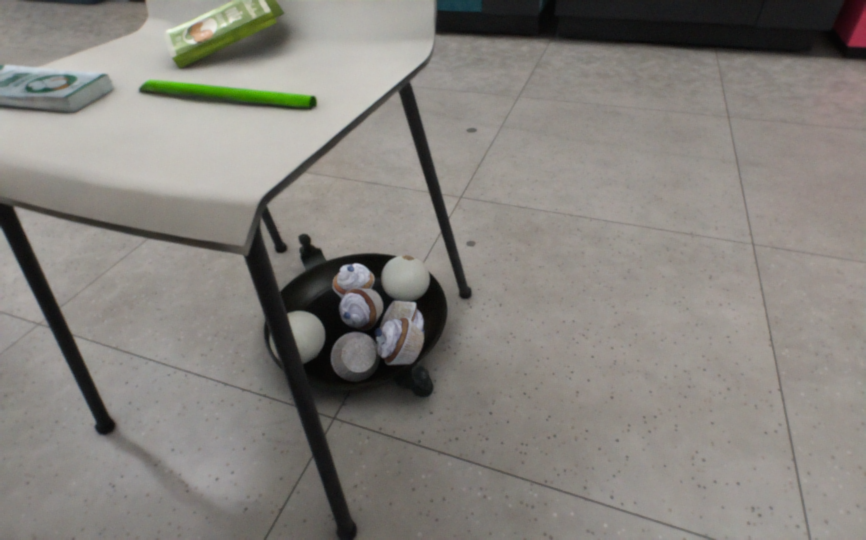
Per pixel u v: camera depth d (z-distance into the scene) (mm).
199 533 598
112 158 391
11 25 2529
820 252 939
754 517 585
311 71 523
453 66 1795
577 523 589
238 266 981
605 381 739
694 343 786
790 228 998
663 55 1789
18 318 895
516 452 660
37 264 544
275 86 495
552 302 868
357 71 507
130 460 675
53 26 2478
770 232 991
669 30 1832
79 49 2156
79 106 467
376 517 604
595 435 674
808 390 713
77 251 1041
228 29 547
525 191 1143
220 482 646
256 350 814
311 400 472
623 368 756
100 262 1009
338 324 844
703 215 1044
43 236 1088
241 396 746
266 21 553
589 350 785
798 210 1043
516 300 876
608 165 1217
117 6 2754
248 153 376
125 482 651
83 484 652
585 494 614
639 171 1189
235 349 817
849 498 597
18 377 792
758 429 670
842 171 1151
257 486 640
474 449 666
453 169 1234
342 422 705
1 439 708
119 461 674
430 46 520
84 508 627
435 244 1007
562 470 638
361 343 725
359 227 1063
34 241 1075
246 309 888
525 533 583
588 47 1891
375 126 1441
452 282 919
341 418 710
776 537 568
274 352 737
